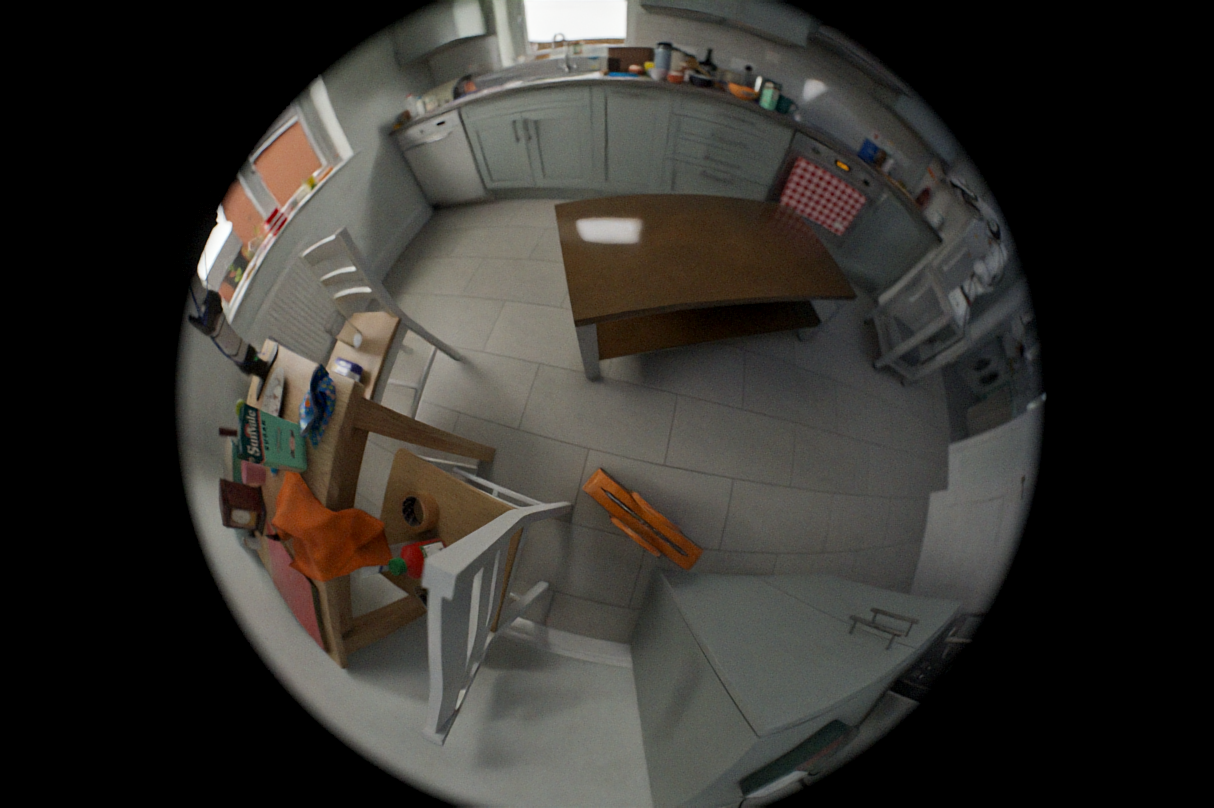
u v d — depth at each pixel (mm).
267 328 511
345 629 228
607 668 621
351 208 828
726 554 908
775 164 845
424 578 169
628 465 1022
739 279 756
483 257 1360
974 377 987
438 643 154
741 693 175
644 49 508
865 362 1172
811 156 692
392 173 981
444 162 1104
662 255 778
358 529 327
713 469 1014
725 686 211
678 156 1010
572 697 435
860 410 1081
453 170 1184
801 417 1074
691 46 483
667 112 766
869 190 629
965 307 407
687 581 709
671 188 1233
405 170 1072
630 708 411
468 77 674
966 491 498
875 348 1208
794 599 521
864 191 657
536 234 1407
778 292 747
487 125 884
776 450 1031
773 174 908
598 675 572
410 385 915
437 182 1268
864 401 1097
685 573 796
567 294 1258
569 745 232
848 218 838
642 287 735
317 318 870
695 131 839
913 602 227
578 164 1180
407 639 419
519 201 1540
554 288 1270
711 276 755
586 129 937
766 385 1120
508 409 1086
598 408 1088
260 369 300
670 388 1114
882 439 1028
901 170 513
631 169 1165
